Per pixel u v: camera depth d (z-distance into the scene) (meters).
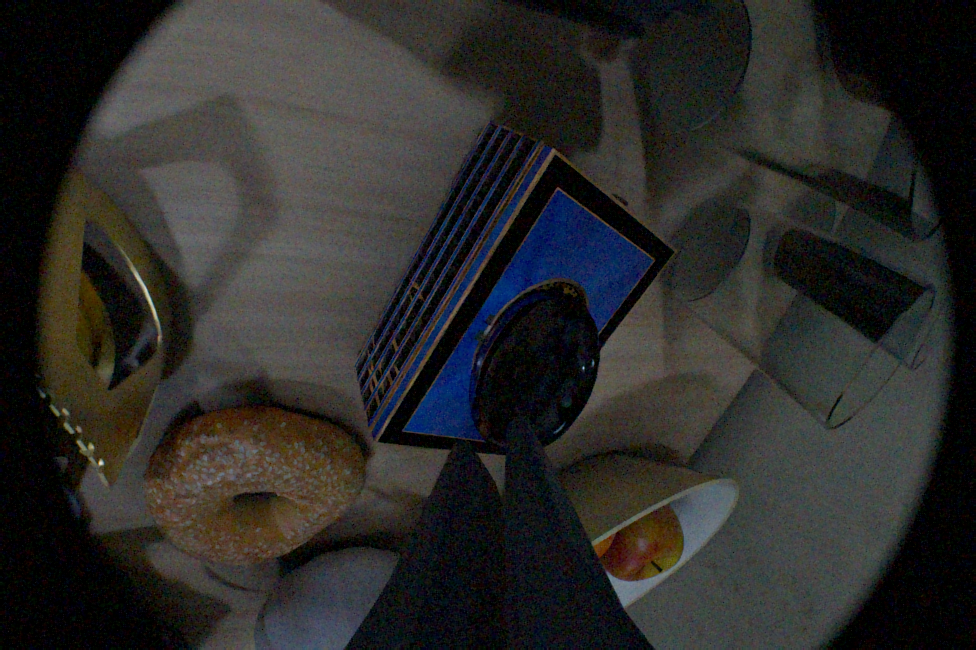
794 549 0.296
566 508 0.059
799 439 0.301
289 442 0.141
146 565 0.174
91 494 0.139
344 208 0.125
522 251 0.107
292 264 0.128
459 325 0.112
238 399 0.147
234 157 0.104
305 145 0.110
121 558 0.165
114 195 0.095
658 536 0.268
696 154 0.170
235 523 0.152
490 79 0.120
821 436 0.286
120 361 0.120
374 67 0.106
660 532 0.270
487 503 0.067
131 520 0.155
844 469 0.269
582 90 0.134
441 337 0.112
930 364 0.220
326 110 0.108
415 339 0.121
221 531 0.147
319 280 0.135
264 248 0.121
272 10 0.089
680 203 0.183
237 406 0.148
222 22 0.085
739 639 0.326
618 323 0.141
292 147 0.109
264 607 0.186
